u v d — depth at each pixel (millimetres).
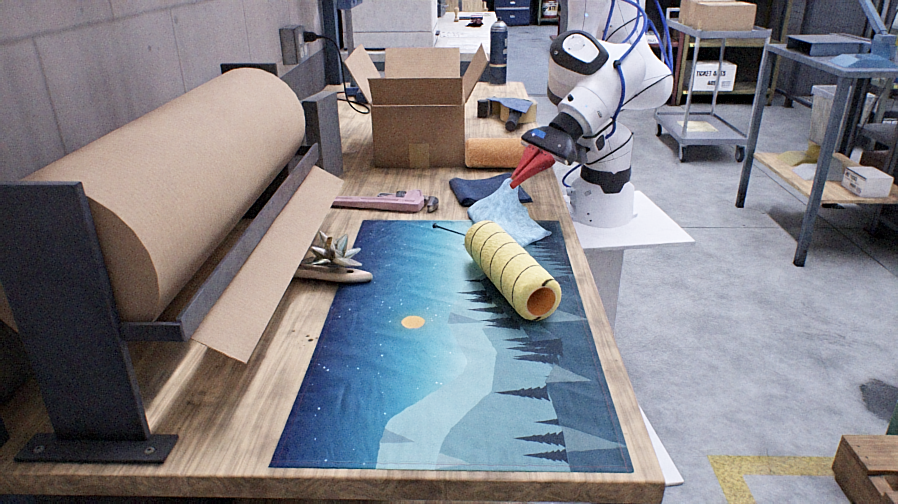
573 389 773
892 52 2734
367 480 651
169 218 663
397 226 1224
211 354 847
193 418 733
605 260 1621
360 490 657
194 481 658
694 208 3568
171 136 764
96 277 606
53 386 664
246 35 1590
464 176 1486
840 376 2183
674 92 5735
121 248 612
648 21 1485
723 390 2120
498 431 708
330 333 889
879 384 2142
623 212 1565
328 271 1015
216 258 1107
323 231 1208
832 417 1996
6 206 577
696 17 4161
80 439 694
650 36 5565
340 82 2465
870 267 2907
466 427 714
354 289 1002
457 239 1168
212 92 952
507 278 918
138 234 608
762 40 5670
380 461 668
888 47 2726
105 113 980
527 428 712
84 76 927
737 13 3987
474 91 2340
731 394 2101
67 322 629
